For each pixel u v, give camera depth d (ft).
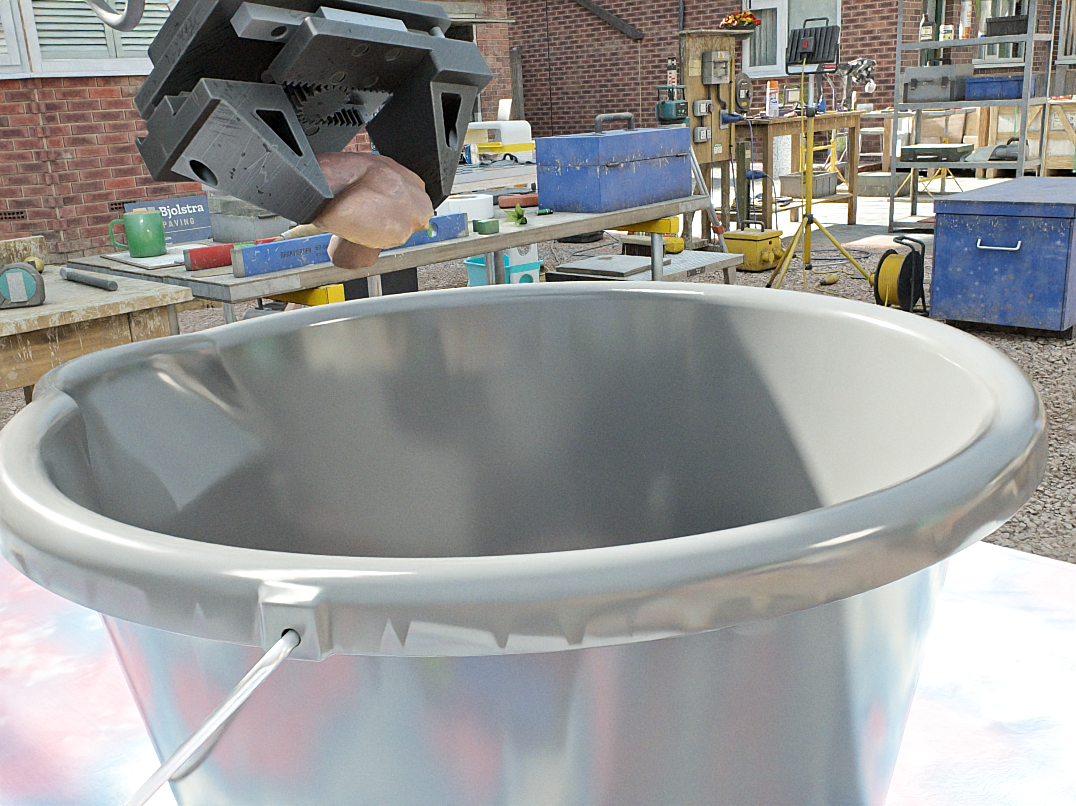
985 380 1.091
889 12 41.380
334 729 0.823
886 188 31.825
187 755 0.736
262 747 0.869
